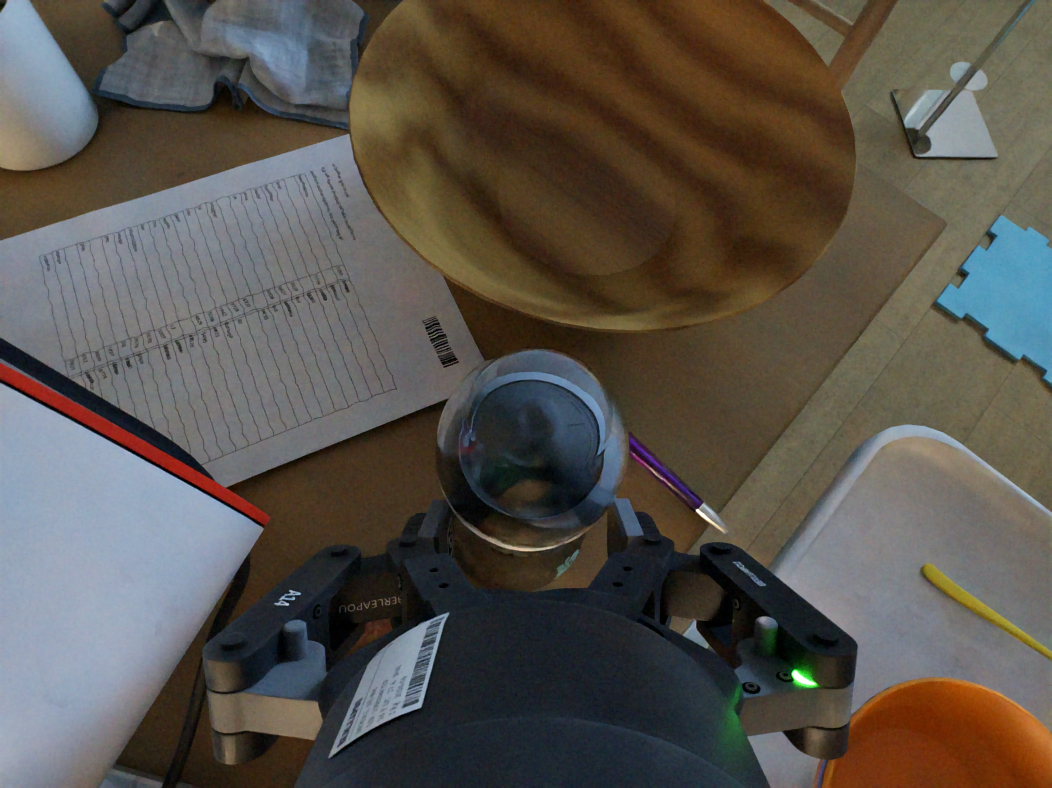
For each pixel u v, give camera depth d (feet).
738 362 1.340
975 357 4.210
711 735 0.280
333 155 1.464
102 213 1.367
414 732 0.258
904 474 1.233
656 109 1.486
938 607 1.144
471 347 1.310
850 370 4.111
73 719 0.505
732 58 1.397
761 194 1.338
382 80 1.243
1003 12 5.501
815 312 1.398
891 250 1.473
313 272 1.350
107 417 0.606
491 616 0.332
